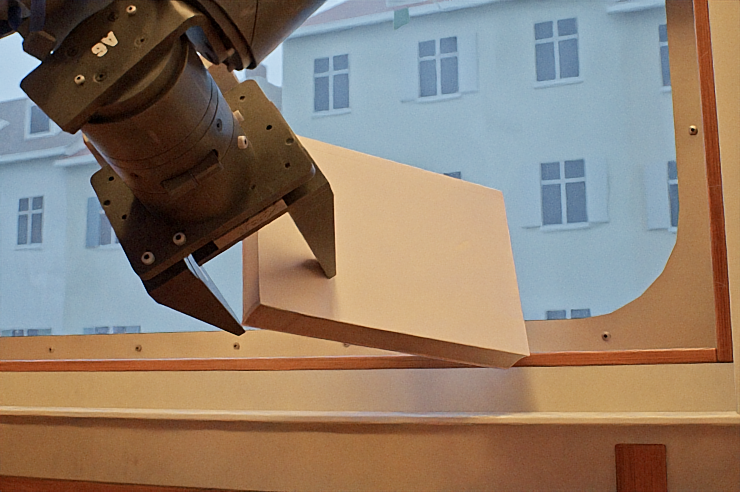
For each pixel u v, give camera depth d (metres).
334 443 0.686
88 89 0.380
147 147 0.403
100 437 0.775
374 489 0.669
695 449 0.583
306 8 0.419
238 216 0.460
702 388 0.586
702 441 0.582
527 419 0.584
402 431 0.666
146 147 0.403
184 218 0.456
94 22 0.399
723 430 0.578
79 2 0.398
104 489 0.754
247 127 0.484
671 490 0.586
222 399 0.731
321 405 0.695
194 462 0.734
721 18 0.571
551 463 0.619
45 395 0.806
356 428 0.681
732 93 0.563
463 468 0.644
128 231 0.469
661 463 0.586
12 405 0.820
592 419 0.567
